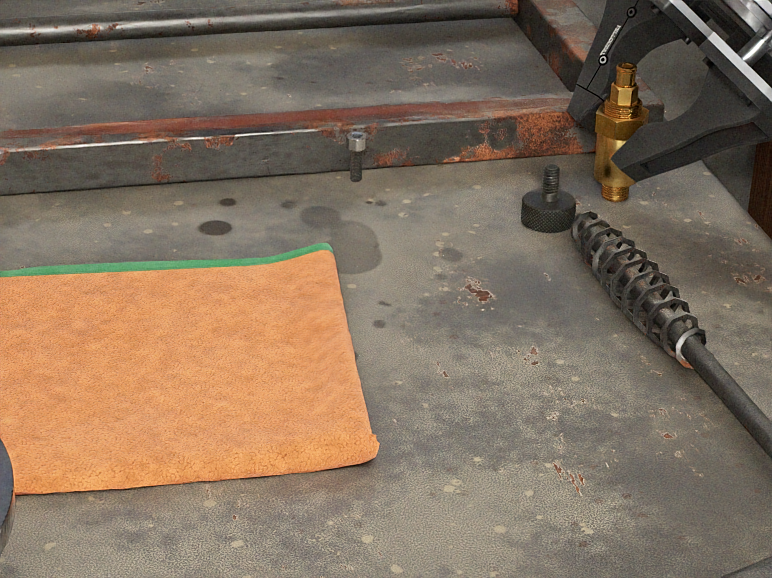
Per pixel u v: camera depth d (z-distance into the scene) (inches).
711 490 26.93
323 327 29.85
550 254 33.27
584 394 29.15
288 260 32.00
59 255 32.79
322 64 40.91
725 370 28.87
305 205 34.76
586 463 27.47
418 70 40.74
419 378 29.45
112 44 41.64
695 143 34.09
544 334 30.77
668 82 75.53
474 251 33.30
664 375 29.71
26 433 27.24
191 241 33.38
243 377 28.76
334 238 33.61
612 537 25.88
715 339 30.76
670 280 32.52
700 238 33.97
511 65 41.12
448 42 42.25
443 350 30.23
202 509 26.22
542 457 27.58
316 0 44.45
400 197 35.16
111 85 39.58
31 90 39.24
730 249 33.61
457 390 29.17
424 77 40.39
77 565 25.03
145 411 27.84
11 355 29.16
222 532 25.76
